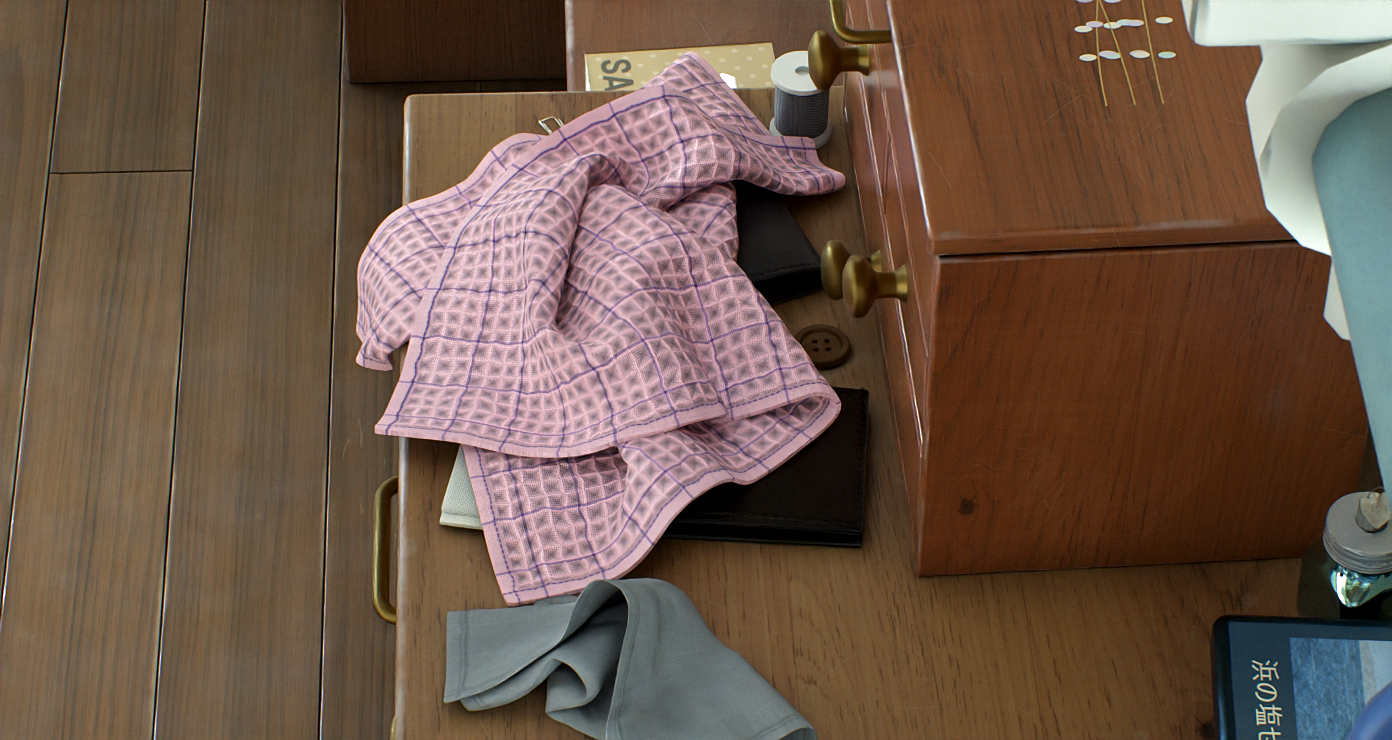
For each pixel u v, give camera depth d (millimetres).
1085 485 1803
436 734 1765
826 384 1884
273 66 3456
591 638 1766
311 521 3069
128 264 3274
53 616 2996
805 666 1796
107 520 3067
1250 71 1773
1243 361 1758
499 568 1831
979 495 1802
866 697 1783
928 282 1737
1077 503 1810
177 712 2929
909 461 1840
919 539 1819
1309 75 668
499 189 1982
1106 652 1804
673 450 1842
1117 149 1735
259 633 2986
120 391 3168
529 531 1842
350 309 3238
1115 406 1770
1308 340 1752
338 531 3061
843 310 1963
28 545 3047
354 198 3335
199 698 2939
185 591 3015
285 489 3093
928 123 1746
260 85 3438
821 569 1838
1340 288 657
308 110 3415
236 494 3088
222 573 3029
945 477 1792
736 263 1954
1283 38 661
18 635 2982
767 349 1896
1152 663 1799
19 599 3008
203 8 3512
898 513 1864
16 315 3229
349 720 2926
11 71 3448
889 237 1878
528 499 1850
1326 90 668
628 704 1761
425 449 1891
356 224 3312
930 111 1751
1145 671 1796
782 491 1854
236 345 3207
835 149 2048
